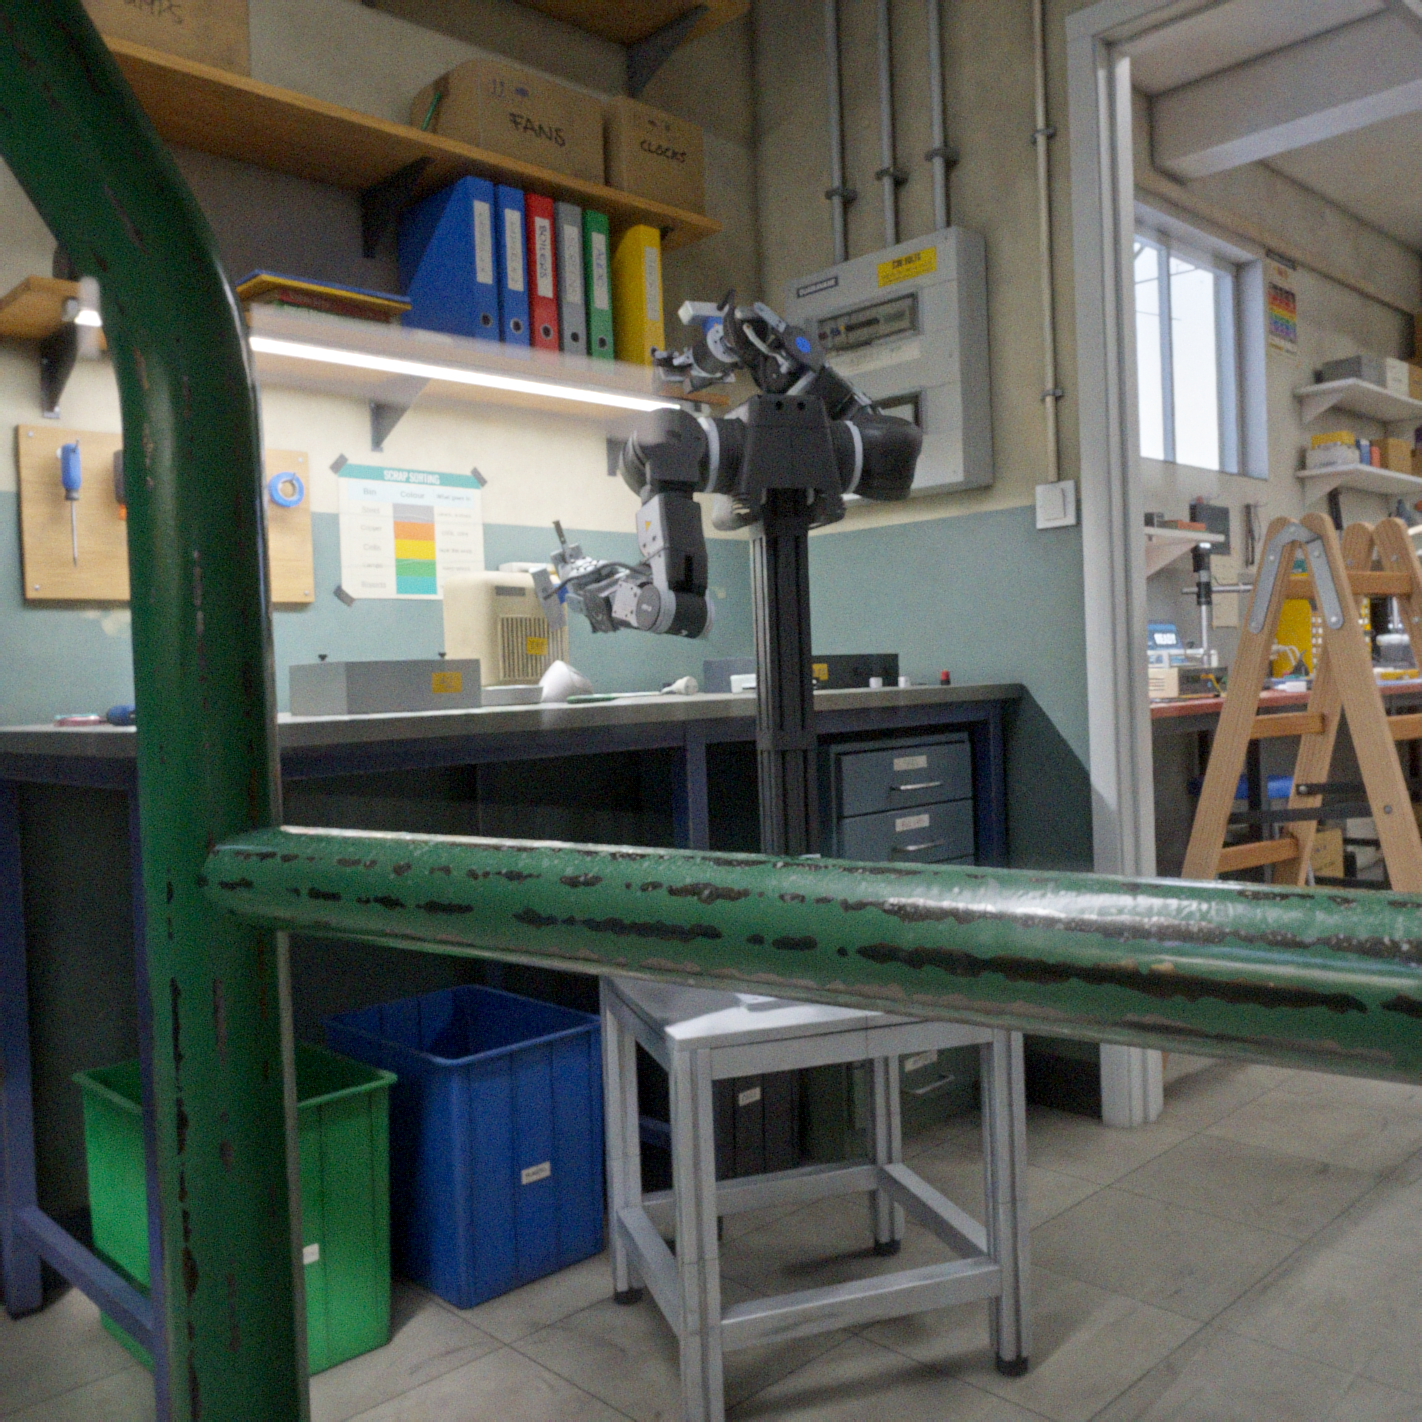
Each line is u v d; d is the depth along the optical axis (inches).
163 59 72.61
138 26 72.32
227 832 8.91
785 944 6.05
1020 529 101.87
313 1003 88.90
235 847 8.74
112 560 79.67
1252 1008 4.86
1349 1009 4.65
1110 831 96.77
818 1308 60.38
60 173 8.27
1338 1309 68.91
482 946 7.34
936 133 103.51
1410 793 235.28
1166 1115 99.32
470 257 87.00
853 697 87.77
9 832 73.24
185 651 8.81
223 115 79.11
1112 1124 97.51
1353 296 223.62
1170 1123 97.57
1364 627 210.39
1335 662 92.45
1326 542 93.10
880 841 93.66
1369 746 90.33
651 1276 64.73
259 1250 9.01
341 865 8.02
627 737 75.61
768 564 66.60
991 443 103.09
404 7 94.99
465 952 7.59
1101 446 96.14
